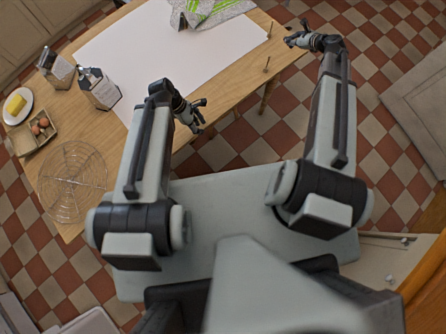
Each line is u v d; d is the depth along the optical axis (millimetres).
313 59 1861
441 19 1972
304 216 395
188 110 783
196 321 531
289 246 568
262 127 1767
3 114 987
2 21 1384
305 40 768
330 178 415
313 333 84
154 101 571
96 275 1605
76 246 1639
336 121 483
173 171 1722
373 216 1649
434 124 1439
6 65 1682
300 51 1033
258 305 126
